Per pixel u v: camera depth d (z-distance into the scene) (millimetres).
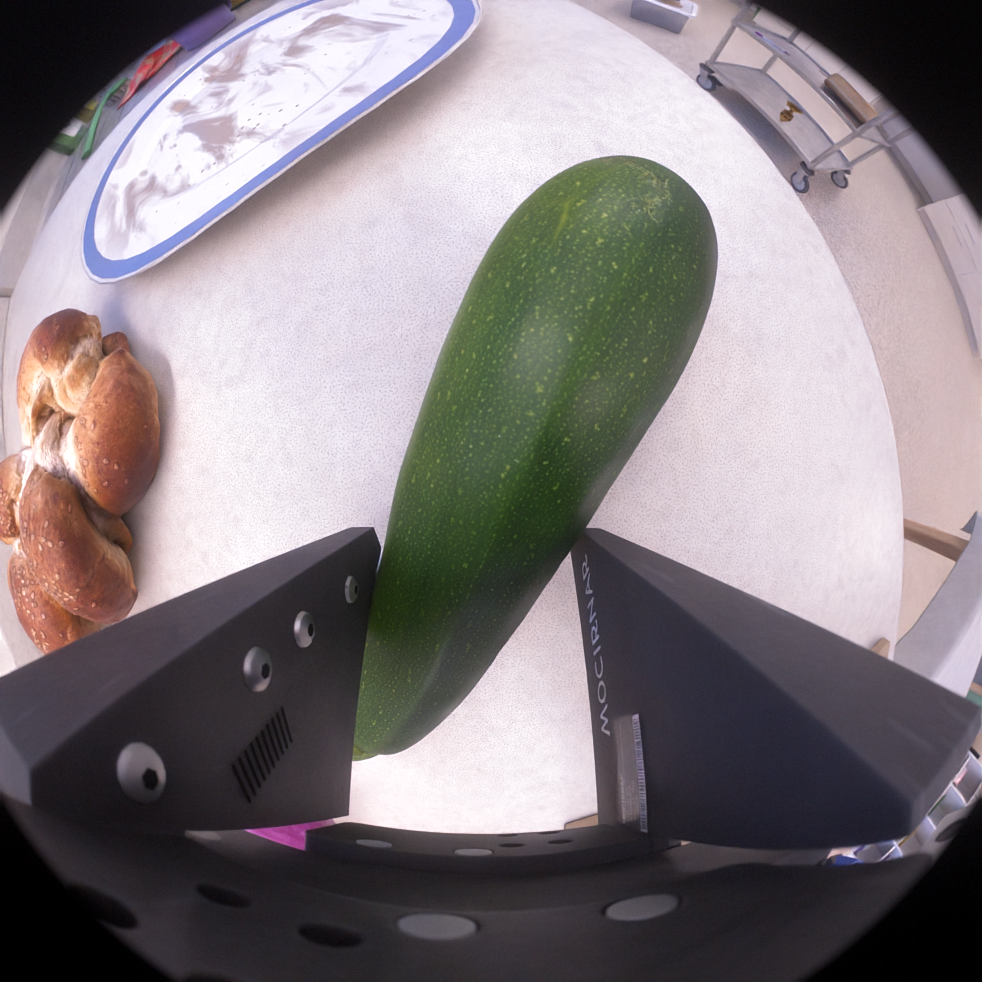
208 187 81
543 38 67
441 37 59
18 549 67
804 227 84
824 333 94
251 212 95
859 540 110
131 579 113
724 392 103
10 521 61
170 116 64
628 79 73
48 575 64
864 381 96
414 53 63
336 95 72
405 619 81
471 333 64
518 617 87
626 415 64
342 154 89
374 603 87
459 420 66
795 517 110
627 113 80
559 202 51
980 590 266
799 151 526
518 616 87
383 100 68
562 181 52
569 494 70
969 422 780
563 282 53
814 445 104
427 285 101
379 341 106
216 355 107
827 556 112
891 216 600
